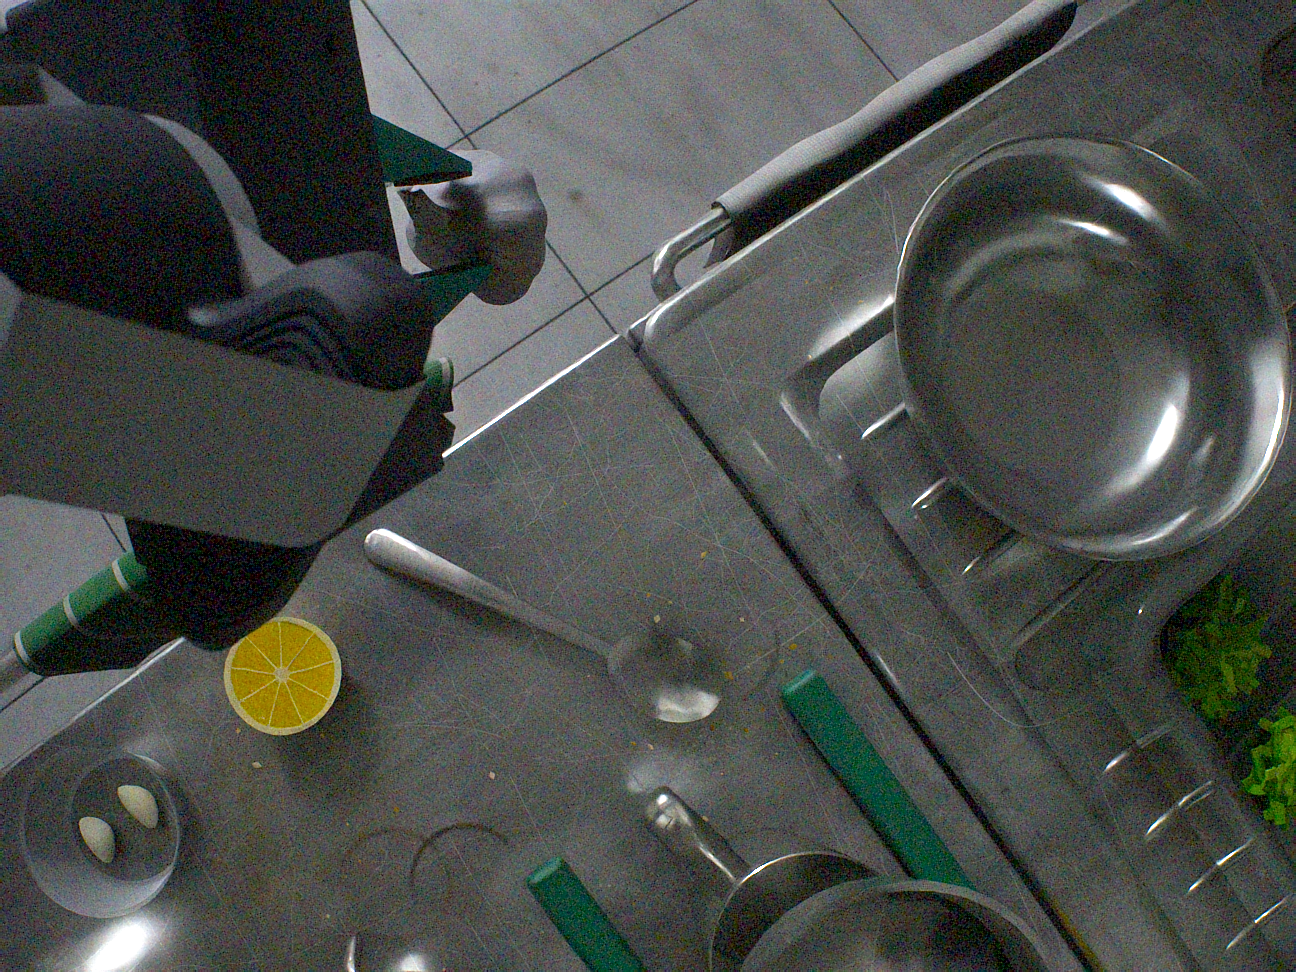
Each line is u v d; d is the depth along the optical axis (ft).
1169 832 1.779
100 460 0.554
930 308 1.828
